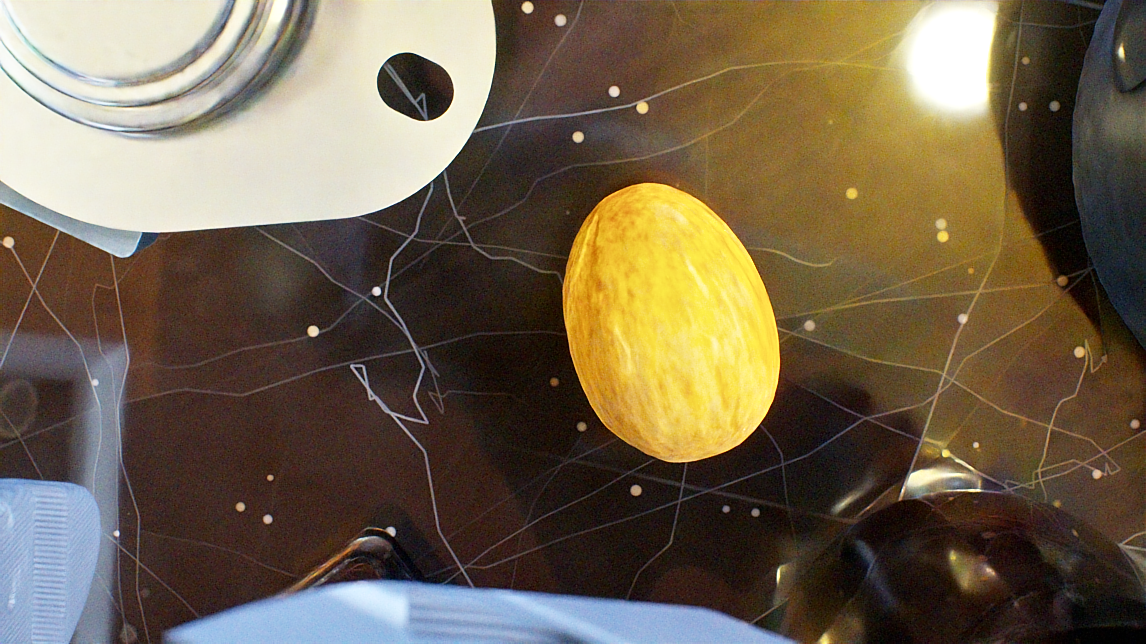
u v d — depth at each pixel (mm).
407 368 188
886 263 185
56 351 188
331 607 52
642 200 173
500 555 190
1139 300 167
